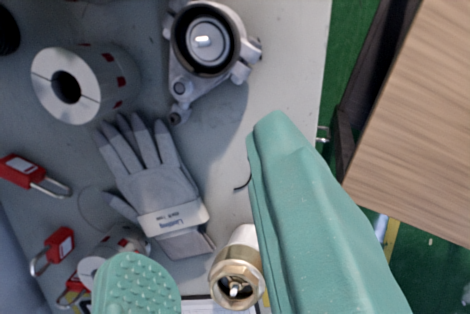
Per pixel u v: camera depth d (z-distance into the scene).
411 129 0.526
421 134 0.531
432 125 0.522
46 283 0.527
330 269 0.052
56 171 0.408
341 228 0.055
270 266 0.060
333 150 1.272
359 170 0.571
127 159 0.390
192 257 0.489
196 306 0.562
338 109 1.054
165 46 0.328
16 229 0.460
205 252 0.484
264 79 0.355
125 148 0.383
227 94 0.363
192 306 0.562
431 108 0.505
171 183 0.412
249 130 0.391
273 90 0.363
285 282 0.056
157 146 0.392
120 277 0.101
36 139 0.380
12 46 0.305
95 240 0.479
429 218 0.631
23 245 0.478
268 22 0.319
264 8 0.310
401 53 0.455
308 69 0.349
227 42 0.287
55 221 0.455
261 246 0.064
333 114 1.123
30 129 0.372
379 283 0.058
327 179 0.066
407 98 0.495
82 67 0.266
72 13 0.301
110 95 0.299
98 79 0.276
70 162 0.402
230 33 0.284
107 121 0.373
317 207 0.058
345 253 0.052
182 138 0.393
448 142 0.539
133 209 0.435
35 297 0.548
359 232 0.069
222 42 0.284
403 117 0.514
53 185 0.420
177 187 0.415
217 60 0.297
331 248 0.053
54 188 0.423
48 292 0.539
